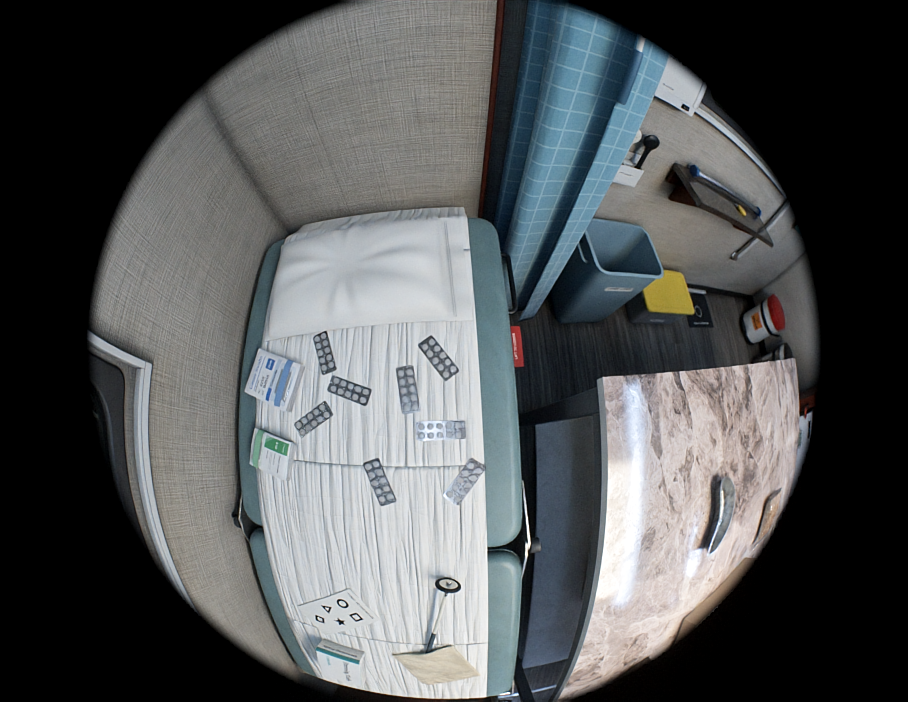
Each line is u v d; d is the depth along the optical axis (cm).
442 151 63.5
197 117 25.0
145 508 18.8
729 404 43.7
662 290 126.8
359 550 46.1
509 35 32.9
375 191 76.0
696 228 93.4
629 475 40.9
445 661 36.1
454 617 41.4
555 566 90.8
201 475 41.4
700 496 38.3
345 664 30.1
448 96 46.5
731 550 31.5
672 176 67.2
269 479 49.4
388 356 57.2
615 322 146.1
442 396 55.1
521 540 50.4
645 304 126.8
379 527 47.6
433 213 72.9
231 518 47.3
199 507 37.1
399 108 48.9
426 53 34.2
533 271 95.6
